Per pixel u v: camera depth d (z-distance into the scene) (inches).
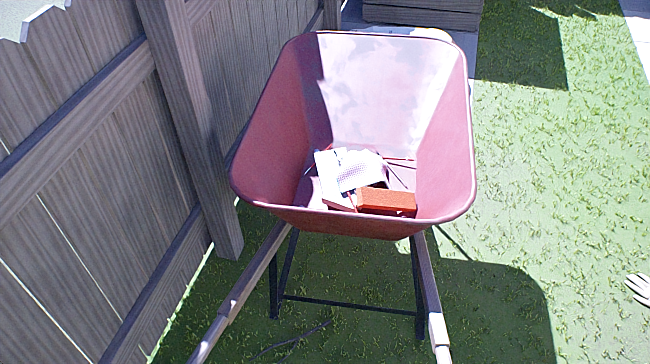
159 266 62.99
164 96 58.07
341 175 58.02
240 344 66.99
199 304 71.75
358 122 69.95
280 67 67.70
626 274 72.72
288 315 69.97
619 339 65.36
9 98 36.99
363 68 71.53
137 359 61.96
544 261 75.02
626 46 120.17
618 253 75.53
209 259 77.59
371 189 56.82
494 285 72.30
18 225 39.90
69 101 42.73
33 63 39.02
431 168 60.51
